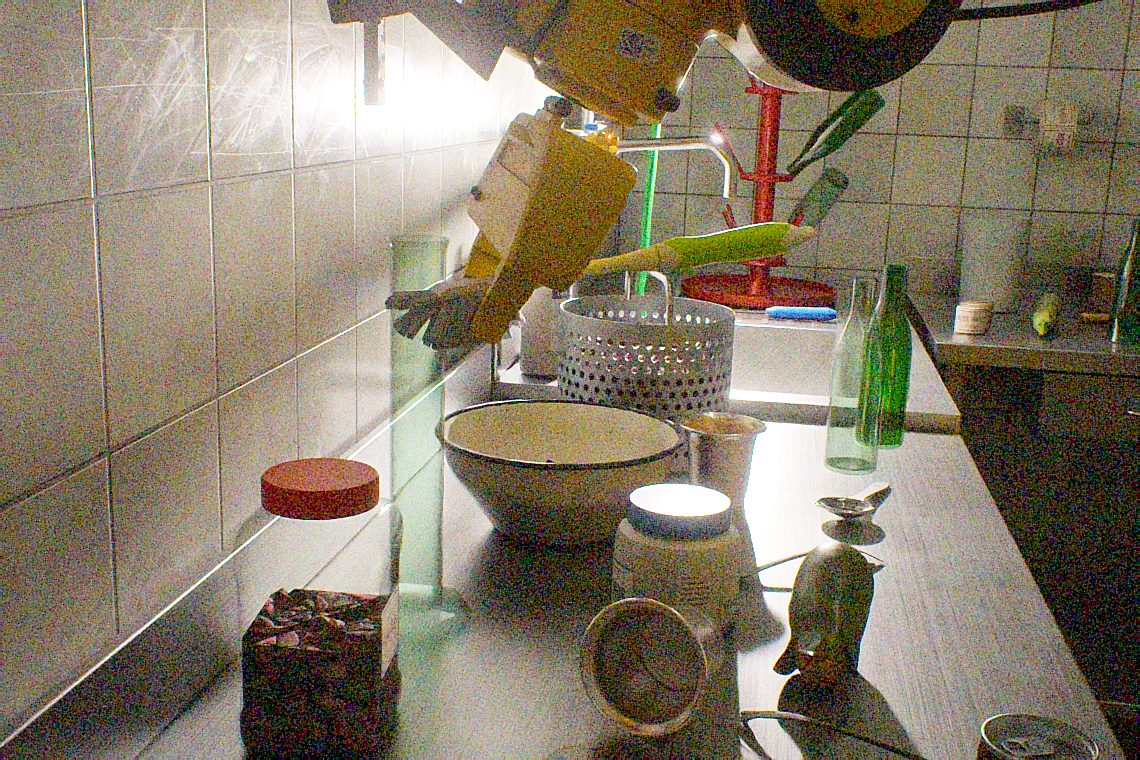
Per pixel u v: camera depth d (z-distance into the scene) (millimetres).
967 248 2564
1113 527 2858
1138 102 2655
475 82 1574
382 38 1186
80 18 692
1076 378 2214
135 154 761
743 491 1279
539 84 1978
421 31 1329
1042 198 2729
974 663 952
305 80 1020
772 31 597
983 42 2680
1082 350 2195
